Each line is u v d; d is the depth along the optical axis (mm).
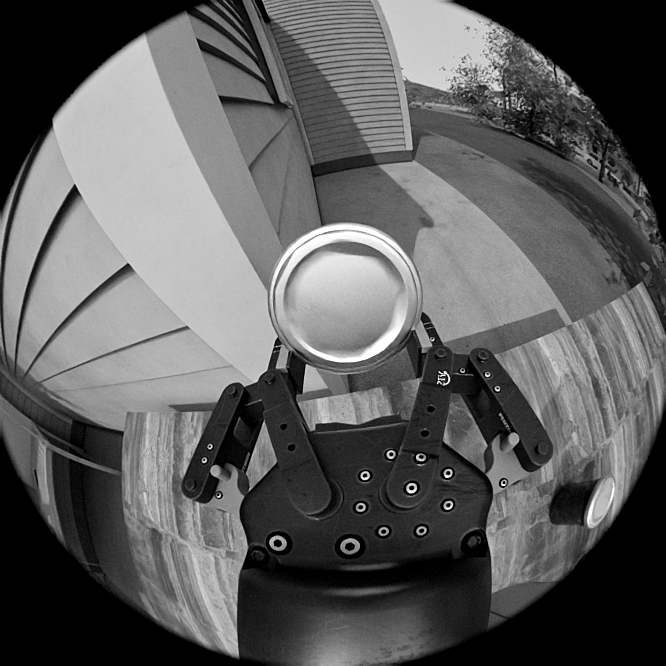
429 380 81
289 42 1133
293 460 63
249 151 236
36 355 233
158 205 120
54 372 317
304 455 64
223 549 198
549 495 139
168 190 114
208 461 70
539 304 1118
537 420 52
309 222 860
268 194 314
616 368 171
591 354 219
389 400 299
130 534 188
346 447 69
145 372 335
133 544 171
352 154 2764
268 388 96
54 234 95
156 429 339
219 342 267
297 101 2002
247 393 100
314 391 430
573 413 190
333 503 51
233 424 86
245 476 76
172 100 64
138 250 144
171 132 81
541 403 225
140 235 134
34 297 129
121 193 100
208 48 87
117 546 536
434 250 1590
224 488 67
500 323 1137
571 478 132
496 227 1626
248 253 179
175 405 498
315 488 52
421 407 68
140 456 307
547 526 106
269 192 322
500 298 1229
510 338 1068
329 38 1119
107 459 1091
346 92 1931
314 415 310
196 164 106
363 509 51
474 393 88
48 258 108
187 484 60
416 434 61
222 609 108
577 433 168
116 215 111
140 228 129
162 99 58
